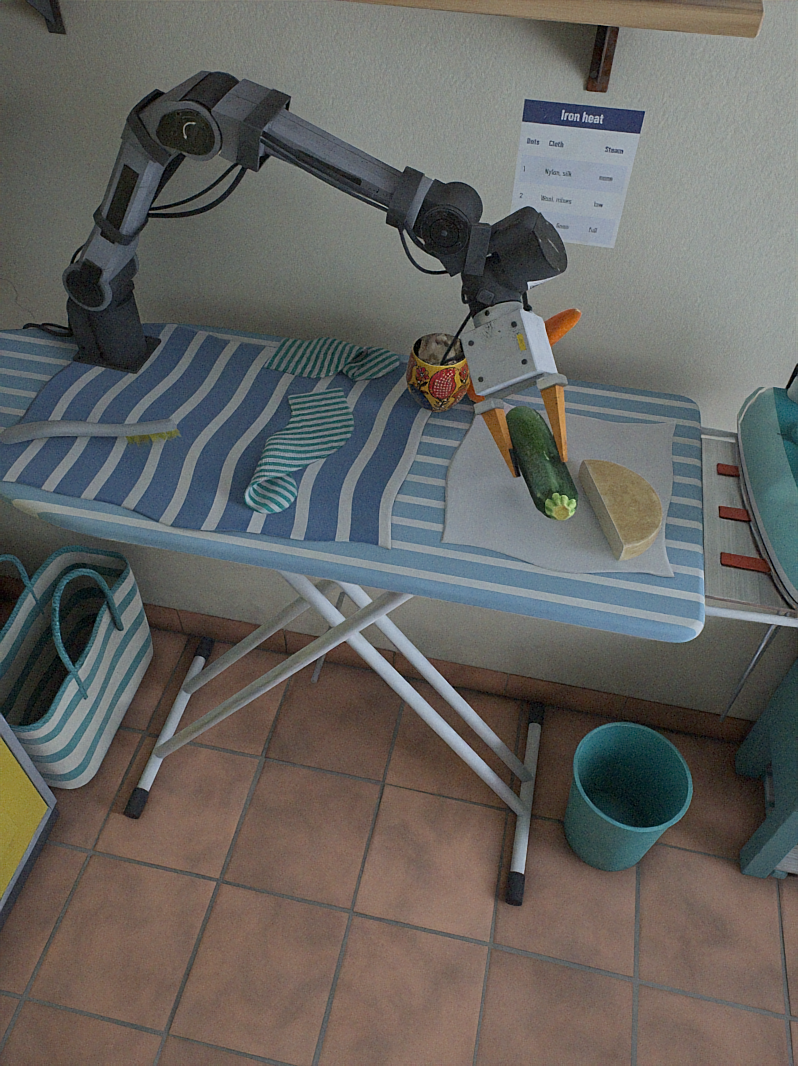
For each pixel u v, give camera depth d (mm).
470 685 1841
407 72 956
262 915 1541
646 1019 1445
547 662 1724
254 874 1589
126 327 1132
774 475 981
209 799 1682
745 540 1001
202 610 1858
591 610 915
